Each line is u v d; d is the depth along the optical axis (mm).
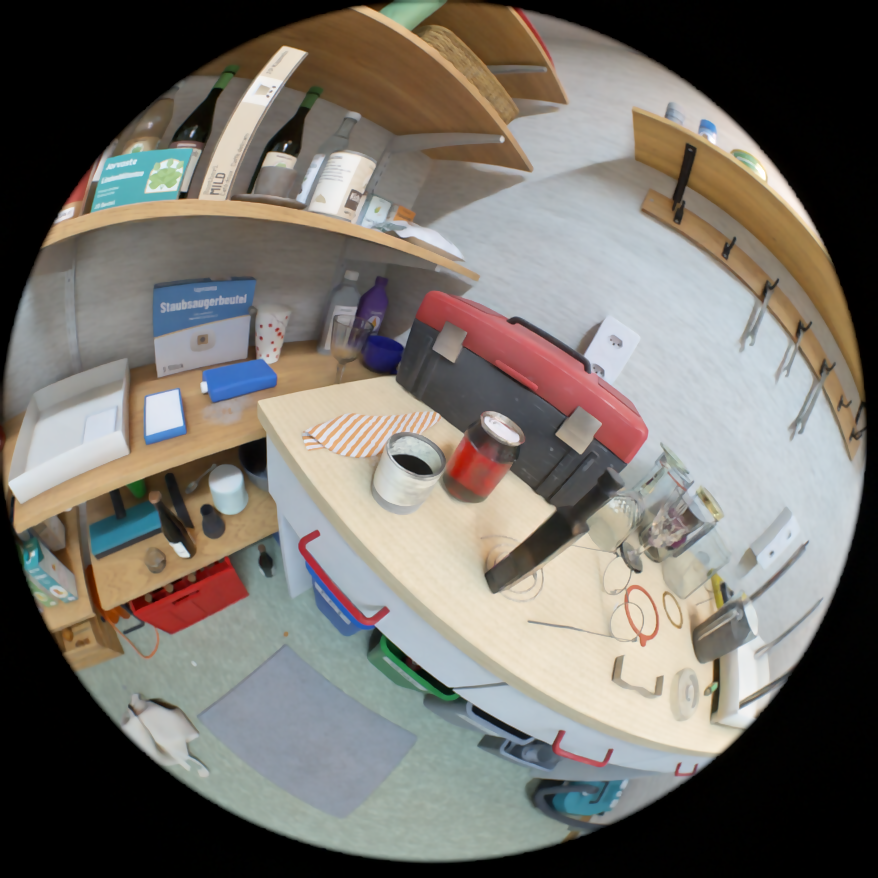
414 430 366
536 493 383
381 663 608
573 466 338
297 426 300
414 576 214
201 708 269
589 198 394
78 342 166
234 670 467
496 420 289
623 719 109
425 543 247
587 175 366
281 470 329
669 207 276
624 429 284
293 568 652
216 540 492
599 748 127
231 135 104
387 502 252
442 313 389
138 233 180
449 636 192
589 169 354
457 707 451
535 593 238
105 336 233
